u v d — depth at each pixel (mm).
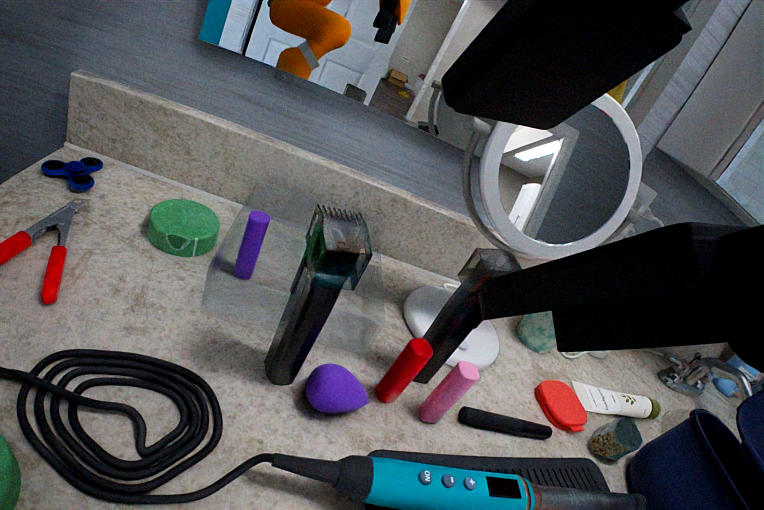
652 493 341
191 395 264
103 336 262
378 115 453
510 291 58
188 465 219
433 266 563
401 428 327
